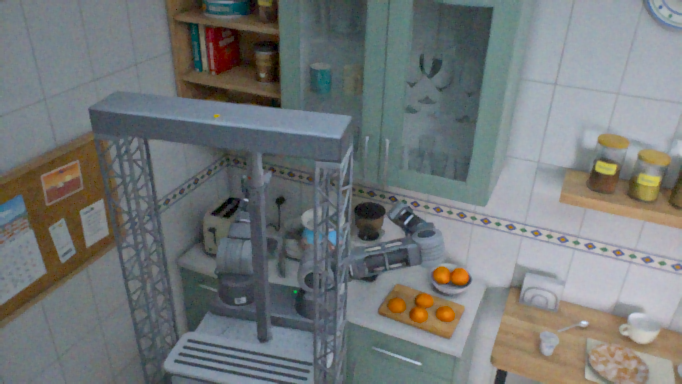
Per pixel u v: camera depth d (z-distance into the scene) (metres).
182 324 2.706
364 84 1.893
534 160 2.115
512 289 2.380
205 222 2.493
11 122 1.644
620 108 1.911
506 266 2.370
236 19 2.100
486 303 2.496
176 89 2.282
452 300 2.341
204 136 1.216
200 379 1.602
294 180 2.631
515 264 2.347
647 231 2.060
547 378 1.980
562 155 2.063
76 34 1.782
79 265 1.995
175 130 1.225
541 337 2.046
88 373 2.181
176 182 2.418
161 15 2.110
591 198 1.887
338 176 1.188
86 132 1.907
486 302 2.493
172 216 2.446
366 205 2.368
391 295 2.332
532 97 2.015
